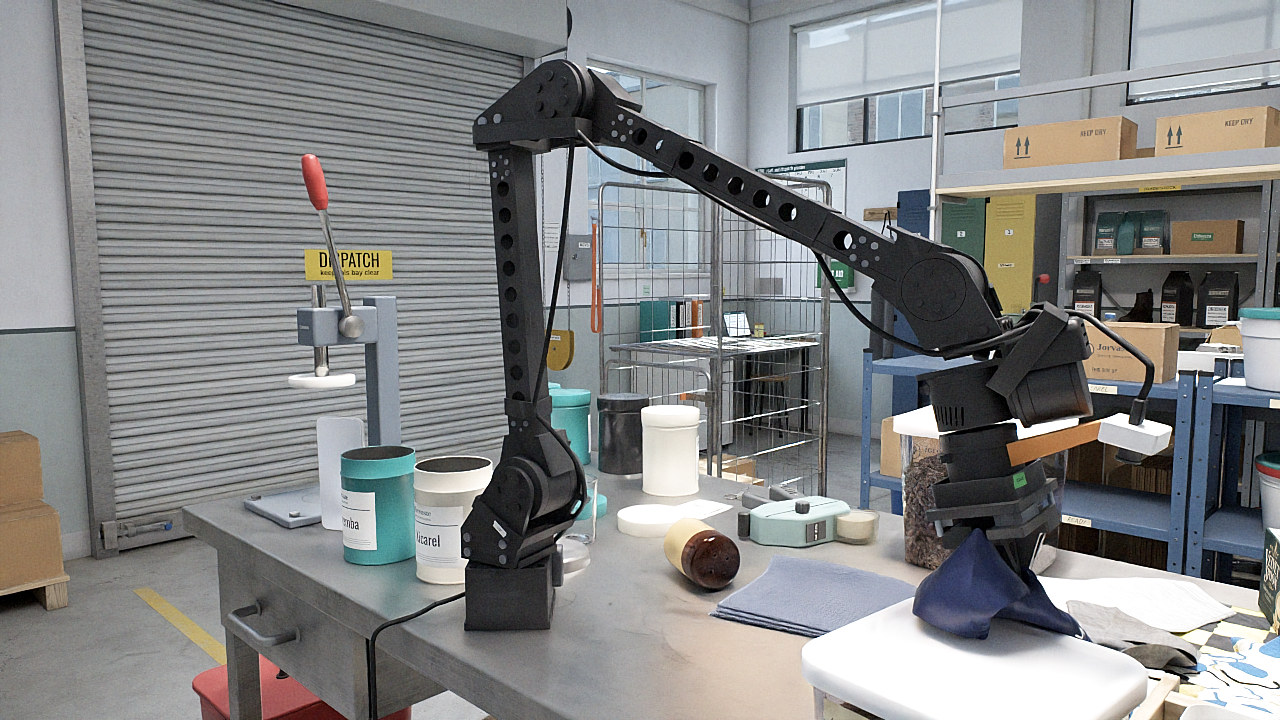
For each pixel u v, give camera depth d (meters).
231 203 4.169
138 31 3.831
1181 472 2.348
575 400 1.639
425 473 1.025
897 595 0.961
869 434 3.006
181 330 4.043
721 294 3.330
